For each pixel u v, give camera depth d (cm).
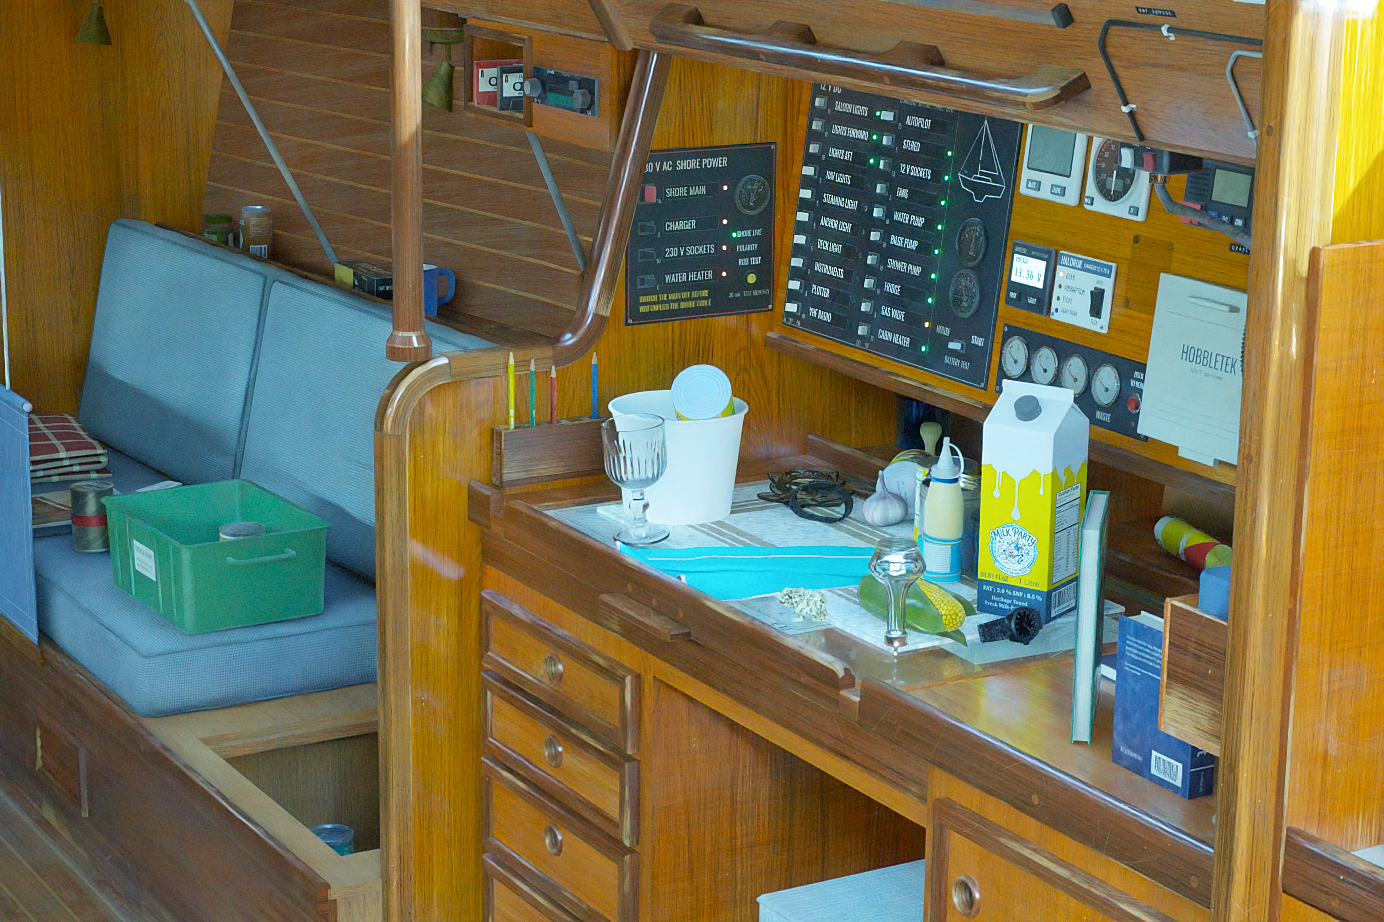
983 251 351.7
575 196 492.4
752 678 320.5
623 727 344.6
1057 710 295.6
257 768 454.6
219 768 424.8
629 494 363.9
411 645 376.3
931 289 361.8
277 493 506.9
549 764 363.7
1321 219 229.9
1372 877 233.3
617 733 346.3
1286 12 224.5
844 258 378.5
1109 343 332.3
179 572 447.0
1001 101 293.7
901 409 400.9
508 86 404.4
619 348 382.5
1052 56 291.3
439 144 524.7
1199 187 317.0
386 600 372.2
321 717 447.6
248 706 452.2
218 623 450.5
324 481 493.3
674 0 356.3
